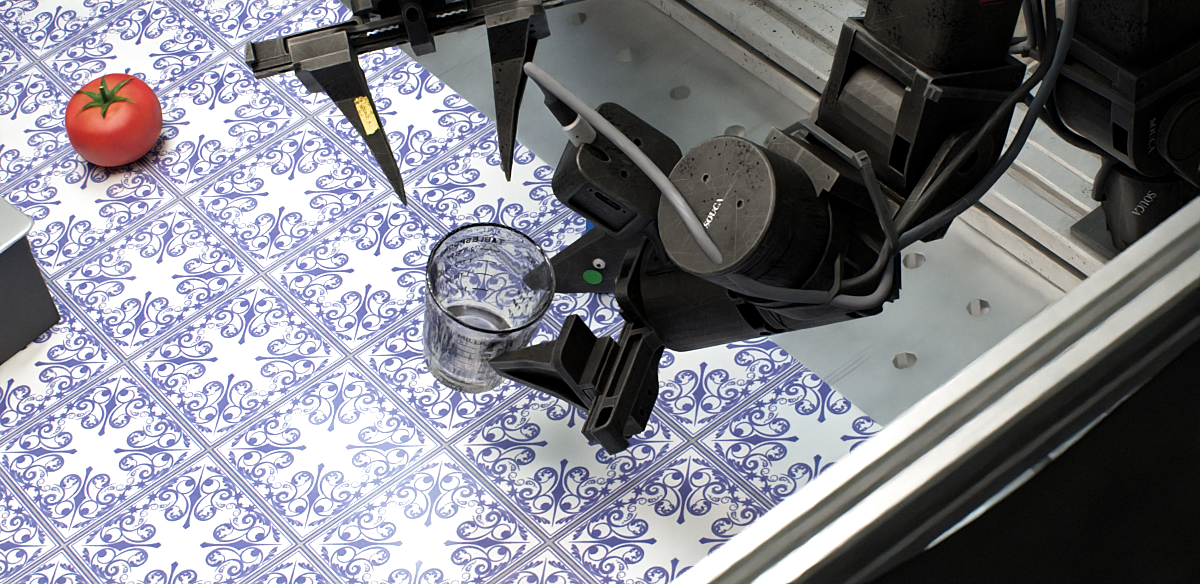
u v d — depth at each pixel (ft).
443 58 5.464
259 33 5.613
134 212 5.290
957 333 4.692
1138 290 2.040
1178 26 4.153
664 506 4.525
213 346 4.987
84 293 5.152
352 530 4.612
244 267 5.122
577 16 5.497
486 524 4.568
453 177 5.193
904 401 4.605
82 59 5.661
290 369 4.909
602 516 4.535
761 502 4.494
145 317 5.074
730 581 1.910
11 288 4.990
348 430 4.777
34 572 4.674
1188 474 2.060
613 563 4.460
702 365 4.734
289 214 5.203
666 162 4.046
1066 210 4.697
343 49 4.393
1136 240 4.489
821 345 4.730
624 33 5.417
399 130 5.317
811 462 4.535
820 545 1.906
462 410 4.762
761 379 4.686
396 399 4.809
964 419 1.983
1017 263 4.783
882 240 4.068
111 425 4.891
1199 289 2.021
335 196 5.216
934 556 1.892
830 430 4.576
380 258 5.071
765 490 4.510
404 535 4.583
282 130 5.382
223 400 4.885
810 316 3.975
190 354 4.983
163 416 4.884
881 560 1.942
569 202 4.017
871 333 4.729
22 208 5.360
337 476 4.705
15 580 4.669
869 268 4.025
